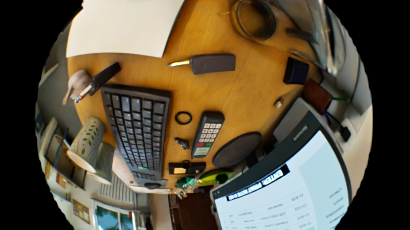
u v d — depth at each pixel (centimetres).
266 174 23.1
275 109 25.5
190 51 13.1
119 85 13.0
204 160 36.6
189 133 25.0
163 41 9.8
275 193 18.3
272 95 21.7
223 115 21.3
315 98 17.8
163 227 123.9
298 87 21.3
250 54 14.5
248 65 16.0
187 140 26.7
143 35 8.5
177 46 12.2
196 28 10.8
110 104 13.3
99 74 7.3
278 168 20.1
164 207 161.1
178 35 11.1
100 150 18.7
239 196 29.6
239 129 27.9
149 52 10.3
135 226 79.1
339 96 13.9
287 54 14.5
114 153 25.4
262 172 24.3
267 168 23.1
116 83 13.1
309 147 13.8
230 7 8.7
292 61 14.5
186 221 63.9
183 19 9.5
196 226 62.1
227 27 11.1
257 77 17.9
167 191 66.3
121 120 15.9
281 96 22.5
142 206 142.7
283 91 21.4
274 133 32.9
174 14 7.6
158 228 118.0
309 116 14.6
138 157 24.6
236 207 29.1
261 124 28.7
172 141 25.9
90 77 10.1
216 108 21.4
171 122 21.6
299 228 6.6
